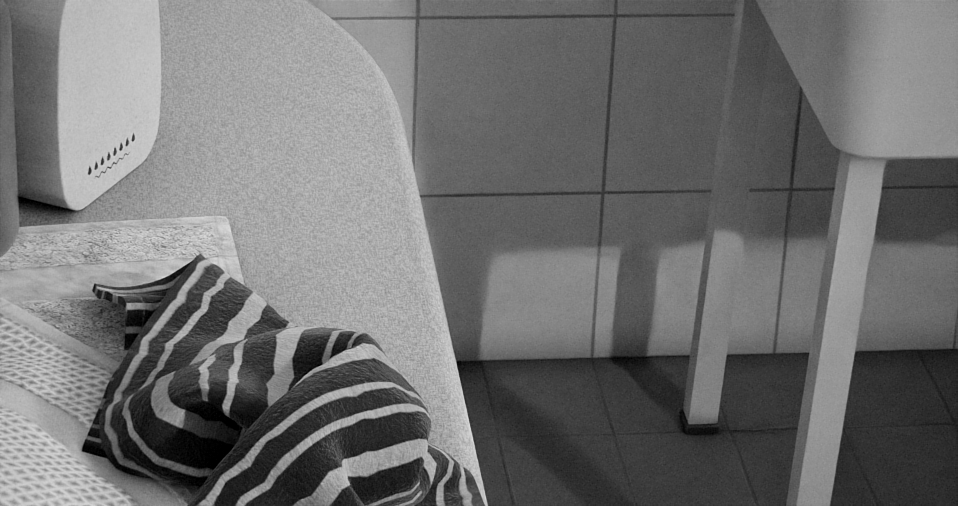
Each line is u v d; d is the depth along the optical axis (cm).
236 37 154.1
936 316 302.7
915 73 222.1
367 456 108.9
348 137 143.4
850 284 233.0
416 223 135.5
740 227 276.4
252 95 147.5
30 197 134.4
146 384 115.7
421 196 288.5
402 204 136.9
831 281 232.6
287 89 148.3
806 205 294.3
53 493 107.2
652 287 296.9
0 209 127.2
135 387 115.7
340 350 112.8
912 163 293.4
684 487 278.2
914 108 223.8
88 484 109.0
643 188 291.1
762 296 299.0
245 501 106.6
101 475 110.5
